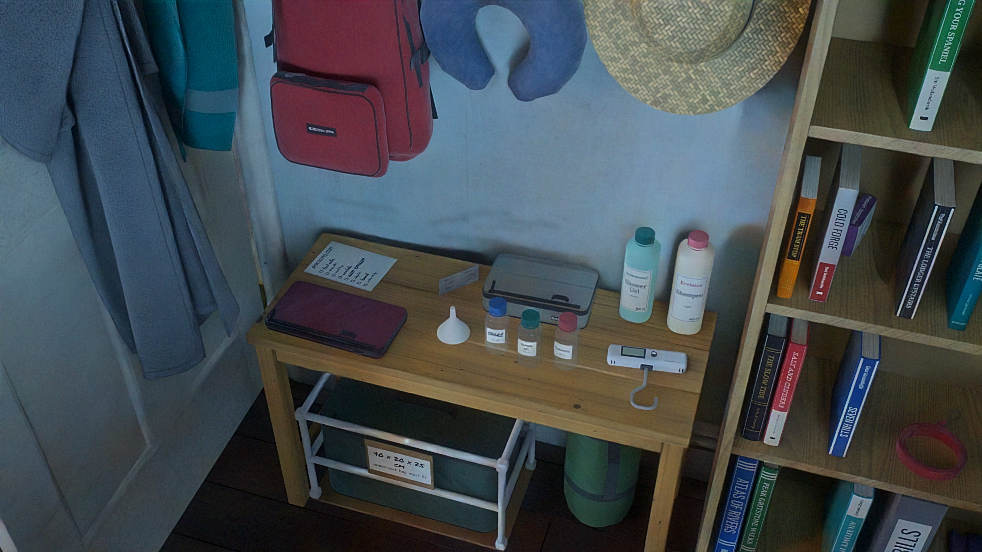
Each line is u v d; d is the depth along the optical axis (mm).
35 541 1580
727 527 1812
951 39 1147
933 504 1587
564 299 1747
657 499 1703
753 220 1705
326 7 1533
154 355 1562
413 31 1565
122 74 1327
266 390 1861
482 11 1618
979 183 1497
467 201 1877
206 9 1539
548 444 2213
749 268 1770
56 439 1603
